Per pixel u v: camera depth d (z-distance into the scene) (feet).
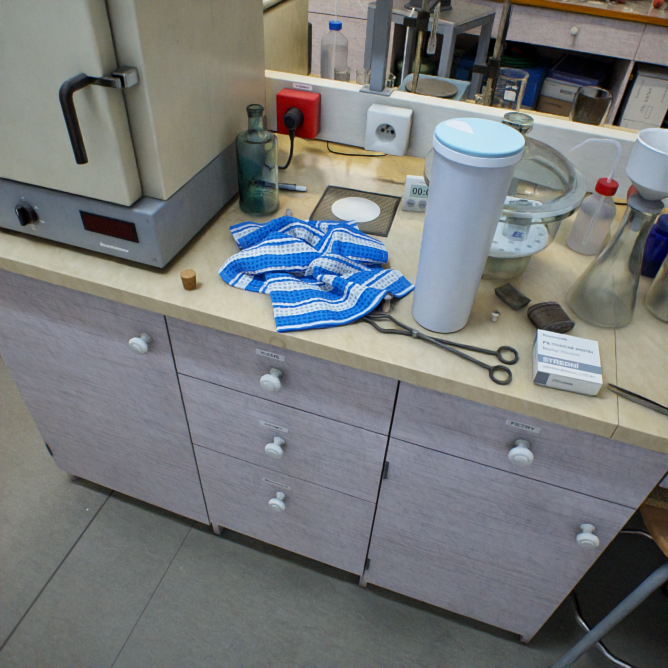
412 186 3.433
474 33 9.021
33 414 4.270
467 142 2.095
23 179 2.791
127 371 3.431
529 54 9.681
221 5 2.761
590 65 10.151
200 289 2.867
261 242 2.921
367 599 4.354
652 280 3.104
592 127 3.251
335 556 4.102
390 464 3.147
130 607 4.221
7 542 4.541
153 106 2.461
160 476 4.210
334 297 2.847
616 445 2.497
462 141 2.100
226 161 3.252
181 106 2.668
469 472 2.963
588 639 3.559
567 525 2.980
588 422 2.378
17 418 5.472
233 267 2.911
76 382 3.729
